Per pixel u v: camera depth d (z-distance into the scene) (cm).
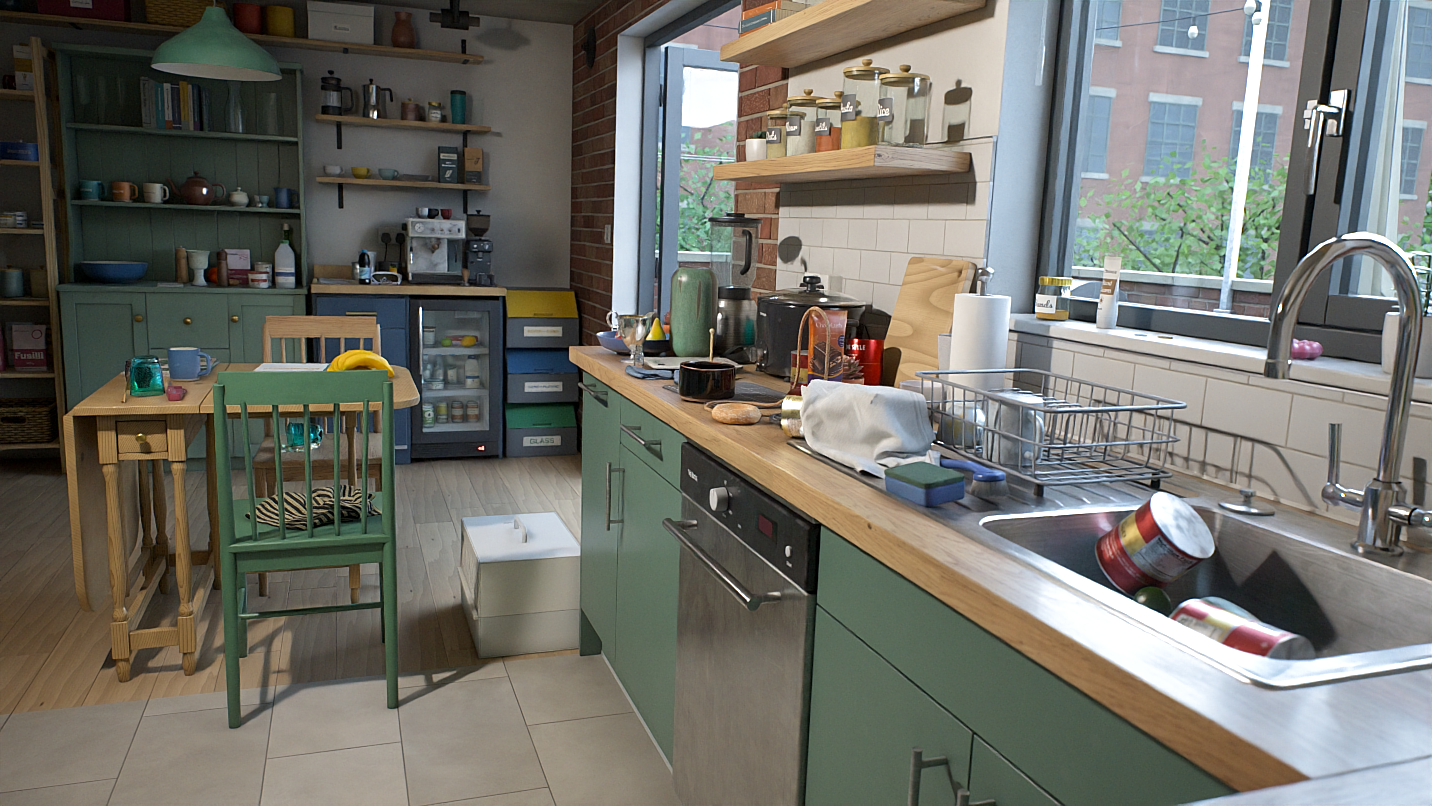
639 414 235.1
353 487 294.6
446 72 543.3
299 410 273.3
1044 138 206.0
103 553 284.0
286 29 500.8
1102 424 174.7
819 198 275.7
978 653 110.3
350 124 529.8
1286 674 83.5
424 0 512.1
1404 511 115.3
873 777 133.3
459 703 270.1
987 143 203.8
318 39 503.2
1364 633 115.5
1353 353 144.6
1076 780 95.8
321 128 527.5
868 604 133.5
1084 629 92.1
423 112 542.8
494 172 560.5
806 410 162.3
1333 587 119.3
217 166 511.3
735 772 177.9
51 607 322.9
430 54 520.5
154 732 248.9
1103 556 128.8
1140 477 142.8
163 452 267.8
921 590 121.0
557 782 233.9
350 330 377.0
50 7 464.1
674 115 478.6
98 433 261.1
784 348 234.0
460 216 531.2
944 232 219.0
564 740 253.0
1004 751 106.3
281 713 260.8
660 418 205.6
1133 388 167.6
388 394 250.6
